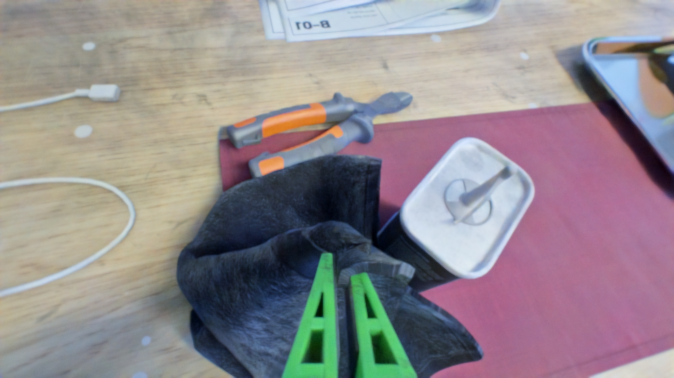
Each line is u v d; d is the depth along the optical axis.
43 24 0.309
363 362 0.076
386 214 0.257
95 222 0.228
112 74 0.292
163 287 0.214
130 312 0.205
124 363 0.192
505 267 0.249
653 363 0.233
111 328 0.199
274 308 0.144
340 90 0.320
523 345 0.223
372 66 0.342
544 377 0.215
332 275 0.104
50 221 0.224
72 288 0.207
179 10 0.344
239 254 0.150
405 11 0.383
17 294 0.201
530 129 0.324
